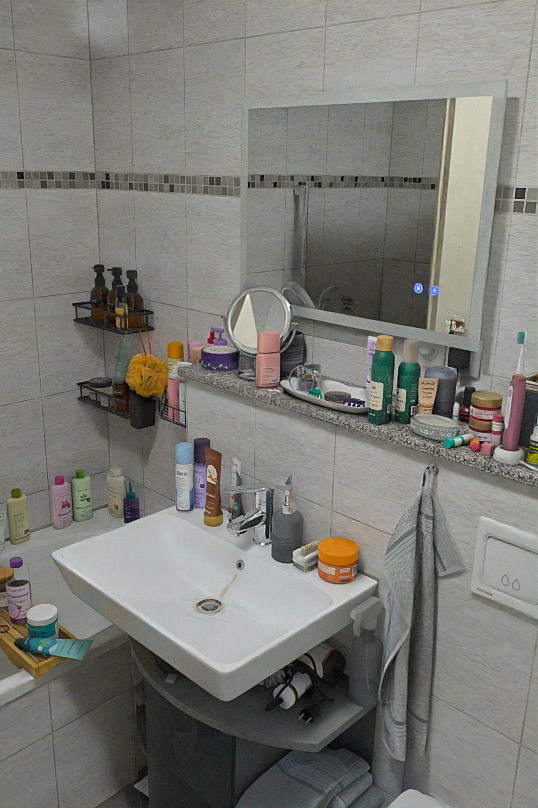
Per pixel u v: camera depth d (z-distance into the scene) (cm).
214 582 177.4
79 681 195.9
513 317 152.0
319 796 162.8
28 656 189.8
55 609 195.6
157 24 207.9
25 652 191.3
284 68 179.9
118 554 182.7
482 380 160.0
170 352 217.8
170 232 222.8
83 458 265.9
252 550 175.9
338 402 167.2
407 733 164.5
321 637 156.5
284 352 189.0
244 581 173.9
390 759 173.7
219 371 193.6
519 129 143.2
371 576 164.9
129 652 206.5
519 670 143.7
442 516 148.3
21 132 222.5
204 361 195.2
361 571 166.8
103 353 261.6
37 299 238.7
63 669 190.4
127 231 237.7
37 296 238.5
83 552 177.7
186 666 143.7
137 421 235.3
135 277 232.2
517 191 146.0
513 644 143.4
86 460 267.0
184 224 217.6
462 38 147.3
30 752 189.6
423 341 167.3
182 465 189.6
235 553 177.7
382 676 160.4
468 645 151.0
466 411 157.2
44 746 192.5
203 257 214.7
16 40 215.1
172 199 219.0
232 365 194.9
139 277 238.3
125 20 217.0
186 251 219.6
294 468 175.9
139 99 220.0
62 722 195.0
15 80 217.5
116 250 244.0
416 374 153.0
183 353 219.8
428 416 152.9
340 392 171.3
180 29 202.0
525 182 144.5
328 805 165.6
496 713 149.6
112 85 227.5
